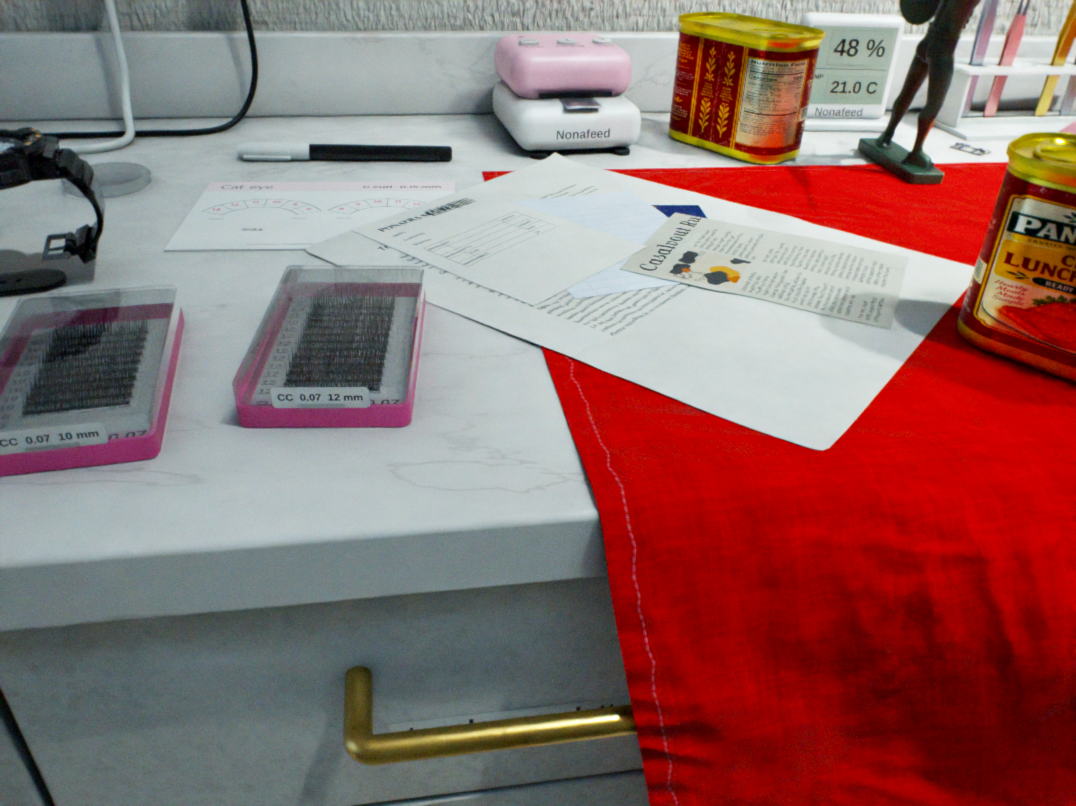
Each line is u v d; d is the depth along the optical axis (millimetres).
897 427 321
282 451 299
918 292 422
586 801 380
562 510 277
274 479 286
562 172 561
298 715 321
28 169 363
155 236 455
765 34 559
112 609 265
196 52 623
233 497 277
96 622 267
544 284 414
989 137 666
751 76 568
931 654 295
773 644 297
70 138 597
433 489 284
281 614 292
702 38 587
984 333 367
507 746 291
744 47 565
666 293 411
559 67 582
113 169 545
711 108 601
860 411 329
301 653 304
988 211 526
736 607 290
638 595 282
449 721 336
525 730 292
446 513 274
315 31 638
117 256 432
